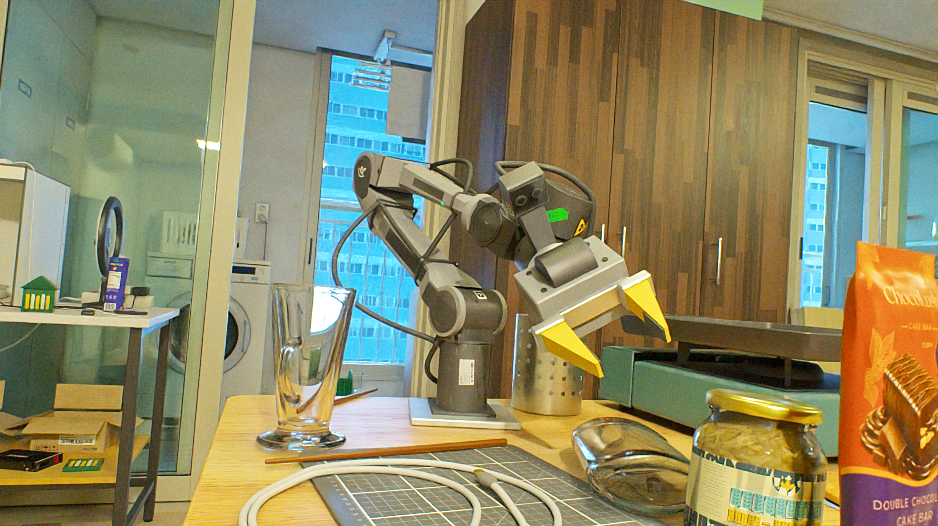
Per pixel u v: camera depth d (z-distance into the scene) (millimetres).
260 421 666
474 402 742
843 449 315
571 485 506
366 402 816
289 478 467
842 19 2974
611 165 2137
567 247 591
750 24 2333
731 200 2287
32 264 1822
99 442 1874
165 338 2140
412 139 3645
